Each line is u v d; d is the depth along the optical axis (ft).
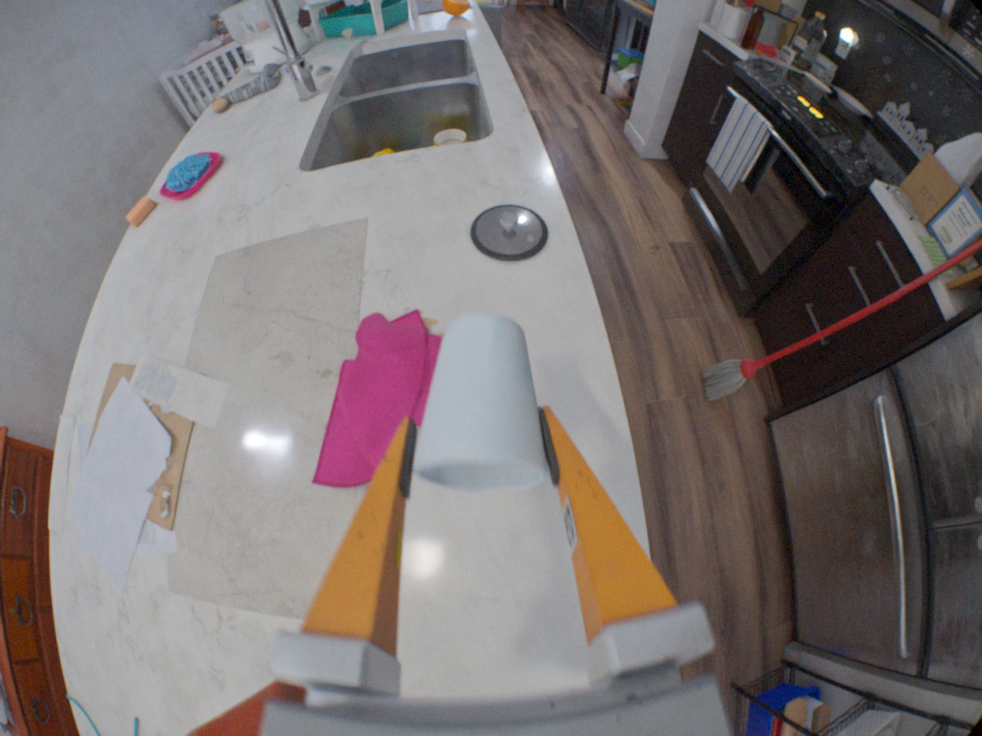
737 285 4.285
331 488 1.107
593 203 5.484
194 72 5.544
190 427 1.209
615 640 0.181
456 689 0.836
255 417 1.220
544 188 1.568
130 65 4.284
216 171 1.963
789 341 3.505
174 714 0.717
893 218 1.640
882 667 1.204
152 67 5.034
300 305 1.399
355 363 1.234
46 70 2.068
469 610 0.940
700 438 3.927
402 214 1.557
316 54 2.769
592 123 6.488
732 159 3.481
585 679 0.820
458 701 0.173
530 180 1.596
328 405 1.221
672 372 4.284
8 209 2.369
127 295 1.588
